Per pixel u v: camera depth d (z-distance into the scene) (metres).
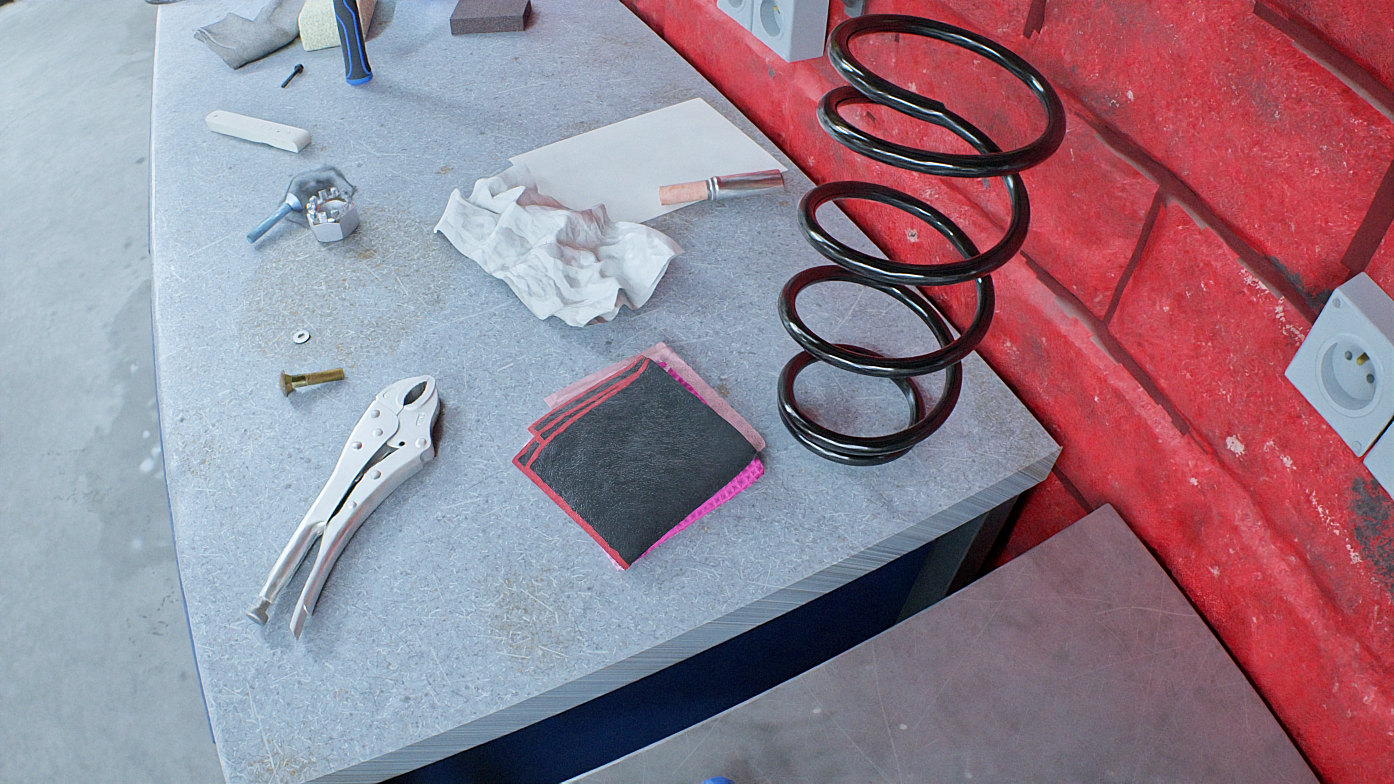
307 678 0.553
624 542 0.612
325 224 0.821
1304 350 0.417
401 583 0.603
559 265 0.780
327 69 1.072
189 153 0.957
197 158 0.949
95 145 2.614
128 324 2.030
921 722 0.542
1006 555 0.870
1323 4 0.358
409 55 1.087
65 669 1.421
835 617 0.863
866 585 0.839
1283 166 0.430
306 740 0.524
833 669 0.568
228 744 0.517
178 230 0.859
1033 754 0.524
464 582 0.605
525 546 0.626
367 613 0.587
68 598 1.523
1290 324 0.469
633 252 0.801
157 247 0.842
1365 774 0.465
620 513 0.621
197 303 0.786
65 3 3.613
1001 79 0.639
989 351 0.777
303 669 0.557
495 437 0.688
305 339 0.752
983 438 0.693
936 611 0.595
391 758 0.532
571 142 0.944
